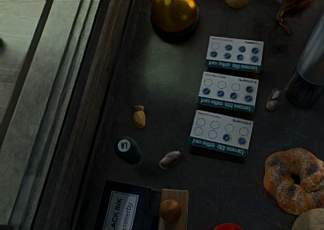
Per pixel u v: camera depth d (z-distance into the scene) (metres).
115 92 0.557
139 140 0.549
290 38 0.582
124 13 0.568
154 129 0.553
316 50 0.403
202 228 0.495
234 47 0.560
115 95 0.559
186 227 0.487
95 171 0.519
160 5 0.577
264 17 0.600
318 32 0.384
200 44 0.596
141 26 0.621
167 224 0.484
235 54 0.556
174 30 0.584
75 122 0.466
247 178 0.512
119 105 0.573
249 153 0.524
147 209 0.501
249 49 0.556
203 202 0.507
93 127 0.507
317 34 0.388
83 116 0.473
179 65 0.587
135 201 0.502
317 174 0.475
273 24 0.594
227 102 0.530
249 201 0.501
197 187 0.515
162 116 0.559
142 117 0.548
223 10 0.614
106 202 0.506
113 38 0.535
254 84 0.535
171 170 0.528
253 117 0.542
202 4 0.623
